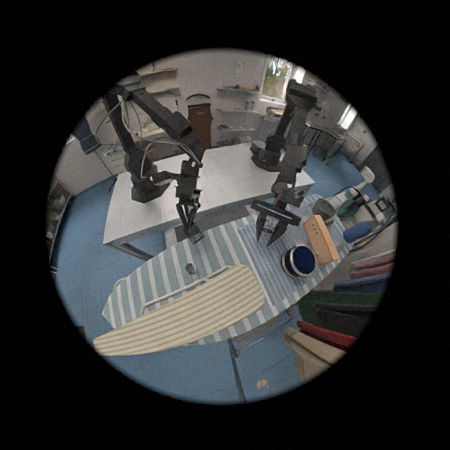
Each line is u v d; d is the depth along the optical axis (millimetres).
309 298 514
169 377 619
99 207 1532
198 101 1450
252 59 942
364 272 316
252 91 1317
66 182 1298
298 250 316
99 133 1131
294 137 248
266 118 1943
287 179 283
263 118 1944
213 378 654
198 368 702
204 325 188
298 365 246
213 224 1172
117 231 369
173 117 179
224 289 225
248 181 518
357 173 2834
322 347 158
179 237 1088
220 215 1227
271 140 492
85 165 1362
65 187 1316
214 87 1305
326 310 317
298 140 247
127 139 271
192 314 197
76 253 1110
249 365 727
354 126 2490
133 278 323
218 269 358
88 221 1387
